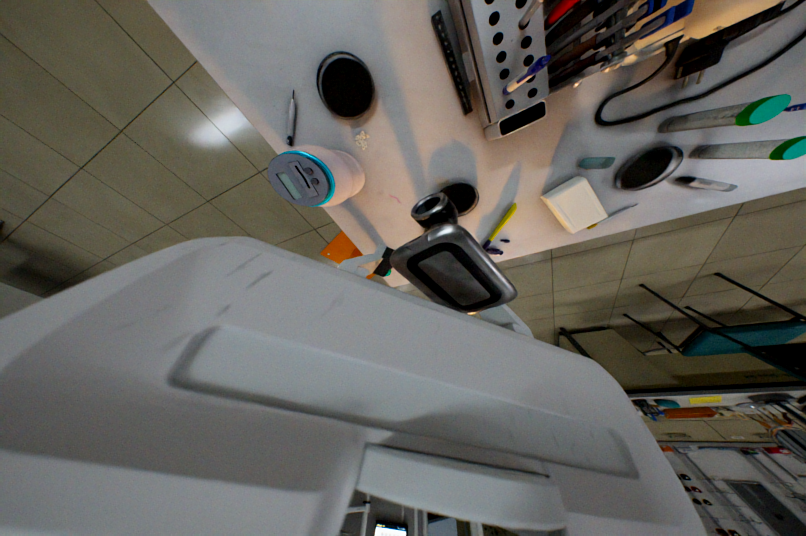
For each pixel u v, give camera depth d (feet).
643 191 1.328
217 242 0.201
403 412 0.167
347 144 1.221
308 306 0.194
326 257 4.829
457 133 1.154
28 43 2.526
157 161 3.456
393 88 1.033
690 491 6.095
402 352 0.200
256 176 3.553
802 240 3.903
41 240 4.896
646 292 5.135
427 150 1.222
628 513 0.173
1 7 2.330
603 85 0.988
